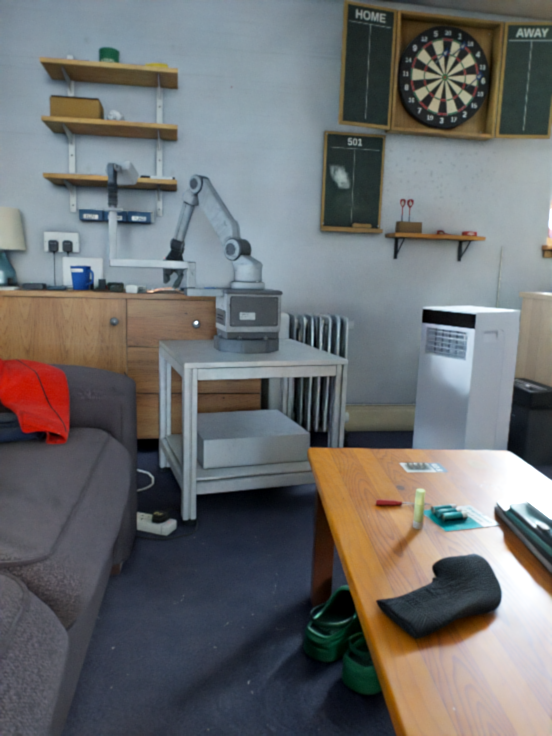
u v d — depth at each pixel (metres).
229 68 2.650
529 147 2.939
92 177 2.413
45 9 2.491
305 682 1.186
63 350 2.365
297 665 1.236
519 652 0.687
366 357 2.989
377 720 1.091
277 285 2.853
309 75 2.711
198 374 1.804
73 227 2.659
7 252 2.632
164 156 2.670
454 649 0.690
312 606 1.448
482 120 2.865
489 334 2.325
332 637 1.246
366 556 0.907
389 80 2.692
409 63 2.726
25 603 0.736
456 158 2.889
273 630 1.353
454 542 0.964
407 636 0.712
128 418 1.526
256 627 1.362
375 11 2.618
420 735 0.559
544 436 2.556
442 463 1.359
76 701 1.113
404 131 2.762
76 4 2.507
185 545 1.747
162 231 2.724
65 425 1.321
